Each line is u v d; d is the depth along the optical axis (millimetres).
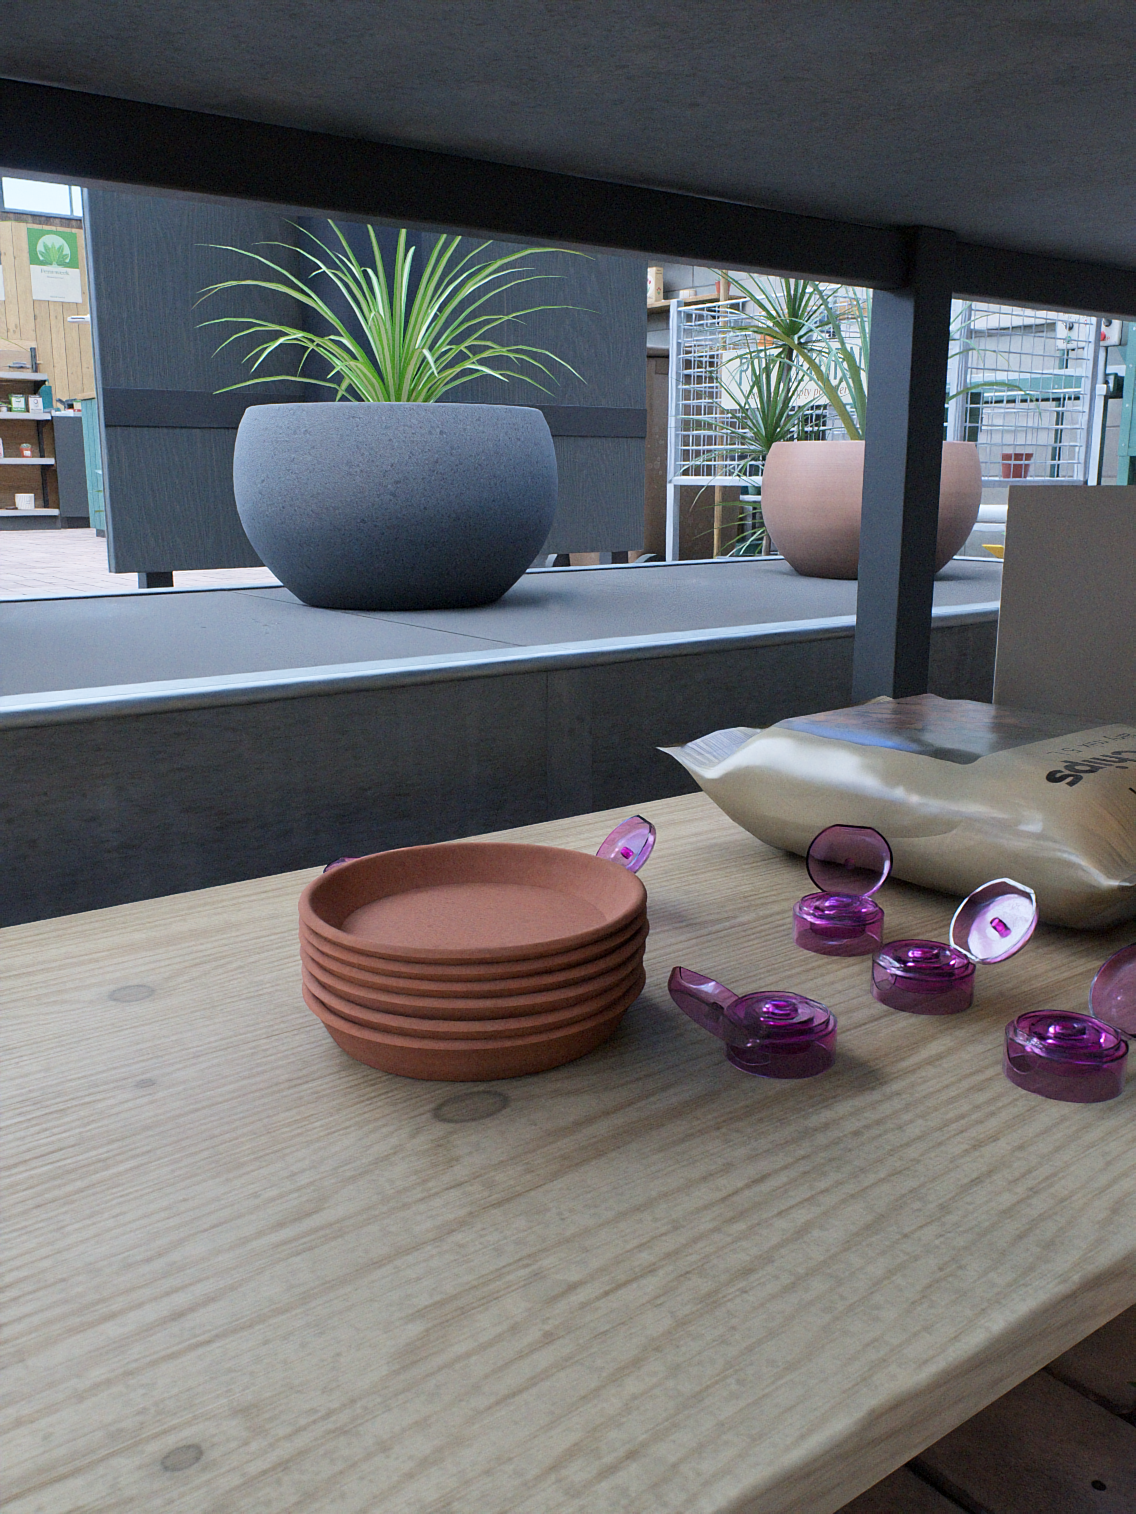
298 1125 445
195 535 1854
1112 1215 392
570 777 927
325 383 1235
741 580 1525
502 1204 398
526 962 460
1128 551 834
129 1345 333
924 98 578
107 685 773
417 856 576
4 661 868
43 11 471
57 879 720
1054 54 517
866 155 683
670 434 4033
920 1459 596
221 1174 414
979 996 556
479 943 503
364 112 603
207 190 594
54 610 1182
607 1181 411
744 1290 356
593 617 1137
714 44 506
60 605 1226
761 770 727
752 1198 401
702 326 7447
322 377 1850
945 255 894
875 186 757
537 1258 370
